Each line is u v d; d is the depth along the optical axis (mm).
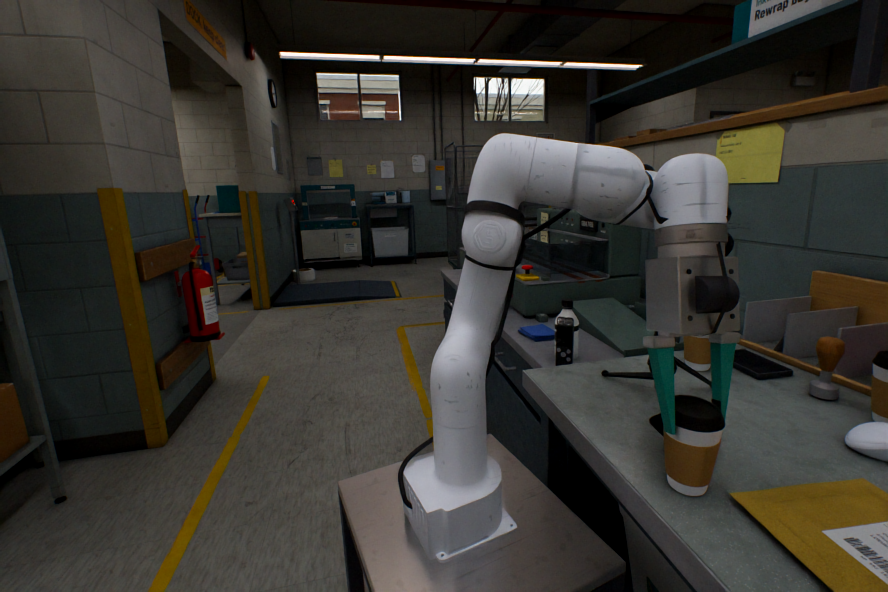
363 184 7245
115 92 1899
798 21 1221
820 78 6074
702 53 5608
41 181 1767
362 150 7136
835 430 646
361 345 3386
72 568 1405
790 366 873
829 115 990
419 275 6141
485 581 556
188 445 2086
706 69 1678
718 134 1294
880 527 441
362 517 672
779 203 1123
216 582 1339
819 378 745
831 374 732
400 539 627
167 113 2415
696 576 435
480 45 6825
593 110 2338
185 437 2156
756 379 820
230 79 3869
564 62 5792
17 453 1532
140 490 1773
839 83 5943
